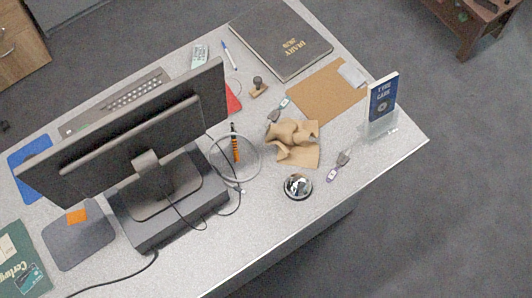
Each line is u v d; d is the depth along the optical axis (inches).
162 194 48.10
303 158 54.90
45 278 49.05
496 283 85.33
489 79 105.12
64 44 109.18
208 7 113.48
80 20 112.34
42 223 51.91
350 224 90.63
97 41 109.36
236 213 52.67
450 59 107.32
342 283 85.85
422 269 86.80
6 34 90.95
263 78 60.18
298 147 55.95
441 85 104.18
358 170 54.88
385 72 105.48
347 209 87.77
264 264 81.58
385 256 87.95
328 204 53.14
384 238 89.43
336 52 61.98
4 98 102.82
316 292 85.16
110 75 105.11
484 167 95.68
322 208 52.94
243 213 52.68
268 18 62.99
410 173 95.11
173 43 108.80
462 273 86.33
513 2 94.24
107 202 53.10
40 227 51.70
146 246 49.03
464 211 91.62
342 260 87.68
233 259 50.49
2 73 98.34
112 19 112.24
